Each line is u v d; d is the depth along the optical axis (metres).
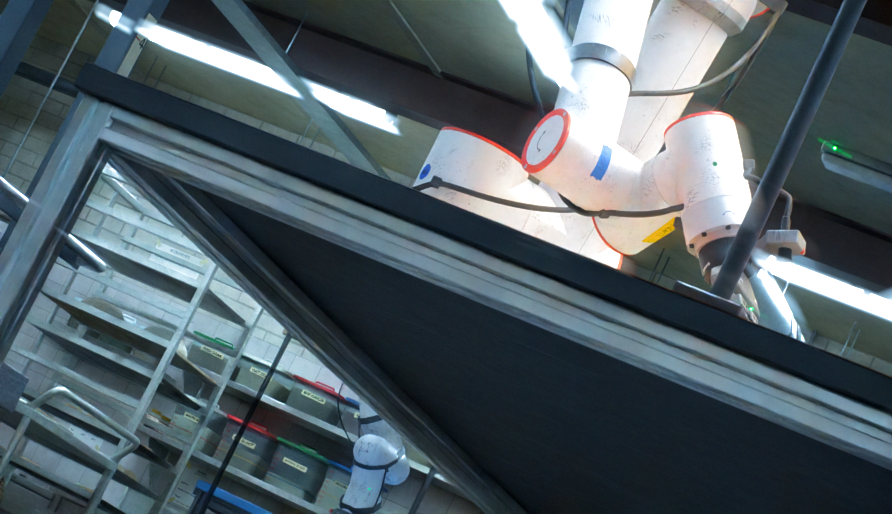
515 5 8.164
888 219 8.740
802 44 7.491
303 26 10.008
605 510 3.064
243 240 2.419
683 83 2.824
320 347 2.664
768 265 9.778
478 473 3.233
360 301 2.469
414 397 2.922
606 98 2.612
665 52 2.816
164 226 12.023
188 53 11.468
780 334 1.864
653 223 2.612
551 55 8.504
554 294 1.939
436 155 2.770
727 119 2.577
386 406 2.882
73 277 8.526
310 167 2.030
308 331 2.623
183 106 2.086
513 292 1.950
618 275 1.918
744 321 1.875
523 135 9.562
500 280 1.965
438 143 2.781
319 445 11.356
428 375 2.712
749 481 2.386
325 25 9.883
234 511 6.607
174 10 10.267
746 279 2.529
